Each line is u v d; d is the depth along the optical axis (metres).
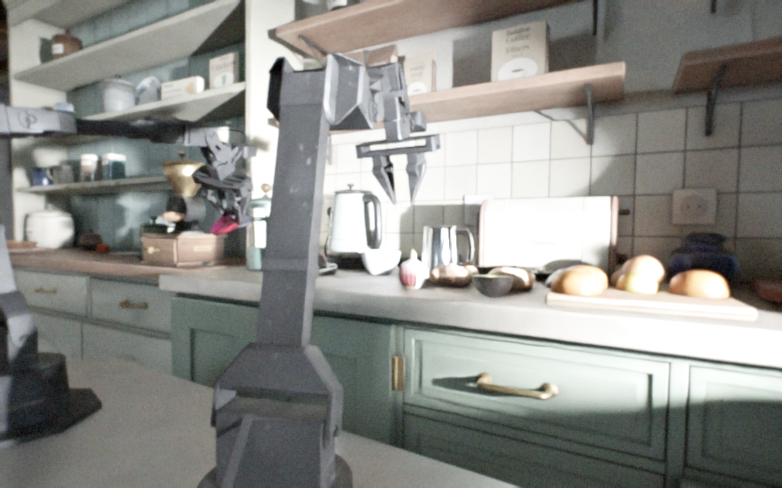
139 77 2.003
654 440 0.591
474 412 0.712
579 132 1.118
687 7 1.020
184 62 1.846
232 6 1.407
